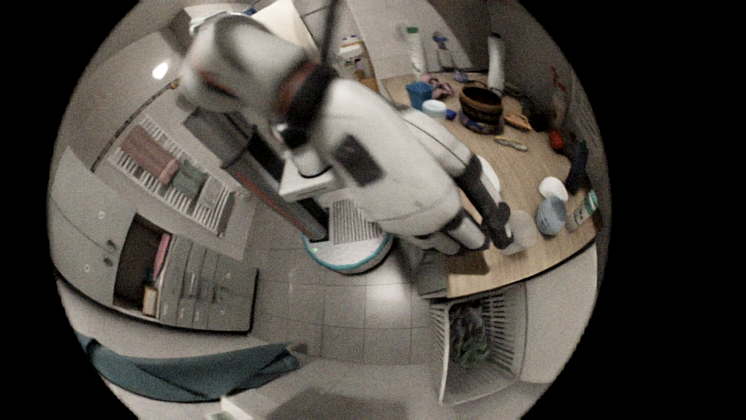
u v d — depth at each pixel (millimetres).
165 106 875
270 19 1275
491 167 232
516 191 208
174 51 747
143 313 460
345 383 546
